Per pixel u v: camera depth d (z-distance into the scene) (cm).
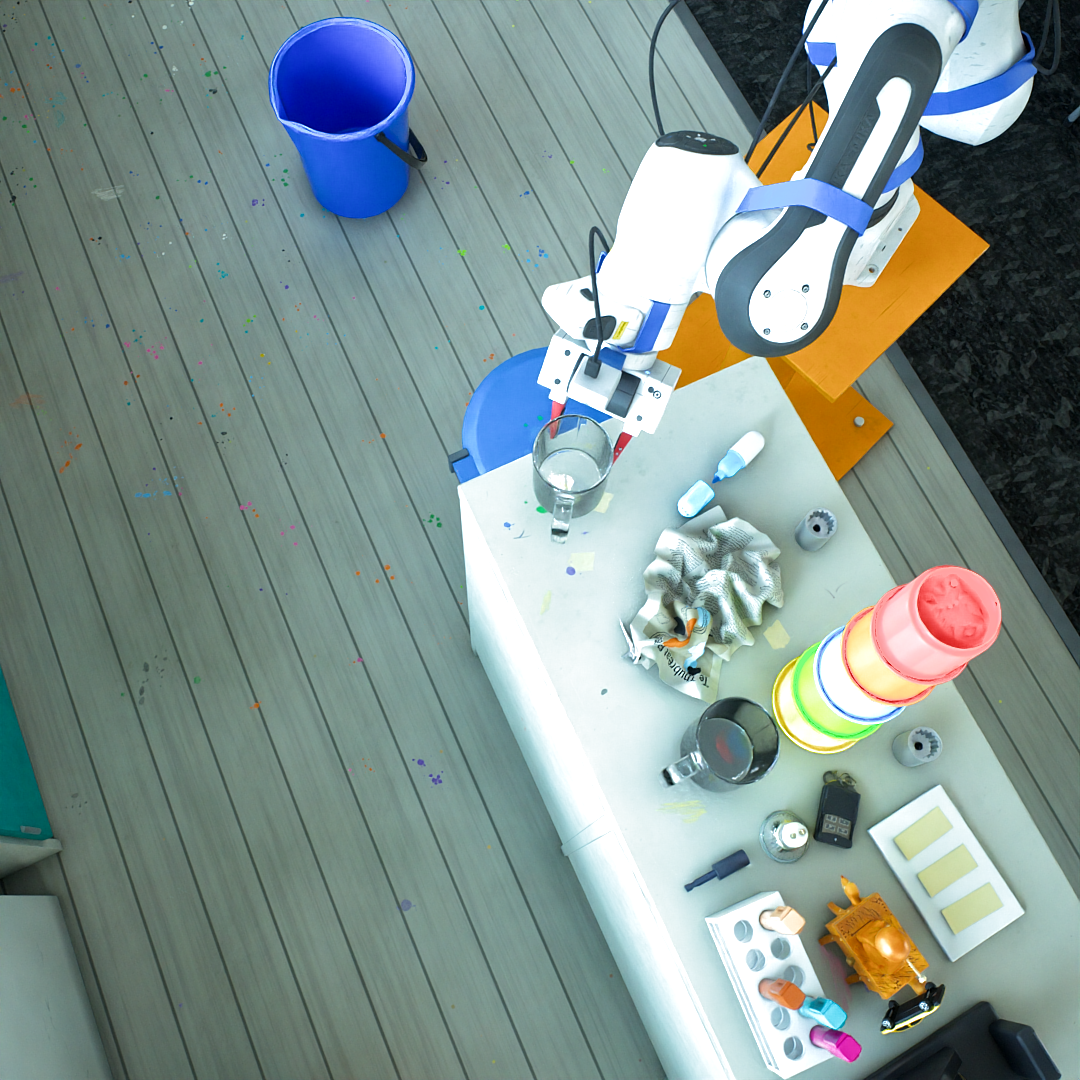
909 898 101.4
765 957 94.4
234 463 196.2
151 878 174.1
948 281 142.4
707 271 92.1
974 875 101.3
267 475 195.5
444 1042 167.1
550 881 174.5
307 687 183.8
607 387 87.9
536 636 108.8
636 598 110.1
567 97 221.4
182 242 210.2
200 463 196.1
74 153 216.2
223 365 202.2
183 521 192.7
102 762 179.6
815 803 104.0
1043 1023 98.2
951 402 201.1
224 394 200.3
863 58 77.7
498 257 209.8
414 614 187.8
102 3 227.8
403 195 213.9
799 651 108.5
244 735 181.2
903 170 122.8
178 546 191.2
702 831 103.1
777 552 109.3
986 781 104.8
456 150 217.3
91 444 197.1
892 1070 95.1
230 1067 165.7
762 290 82.9
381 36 193.6
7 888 173.4
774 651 108.5
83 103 219.9
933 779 104.8
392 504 194.0
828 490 113.9
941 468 197.1
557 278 208.5
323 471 195.8
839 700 91.5
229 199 213.3
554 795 149.7
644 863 102.2
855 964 96.9
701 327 204.1
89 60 223.2
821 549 111.9
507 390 158.8
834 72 113.9
